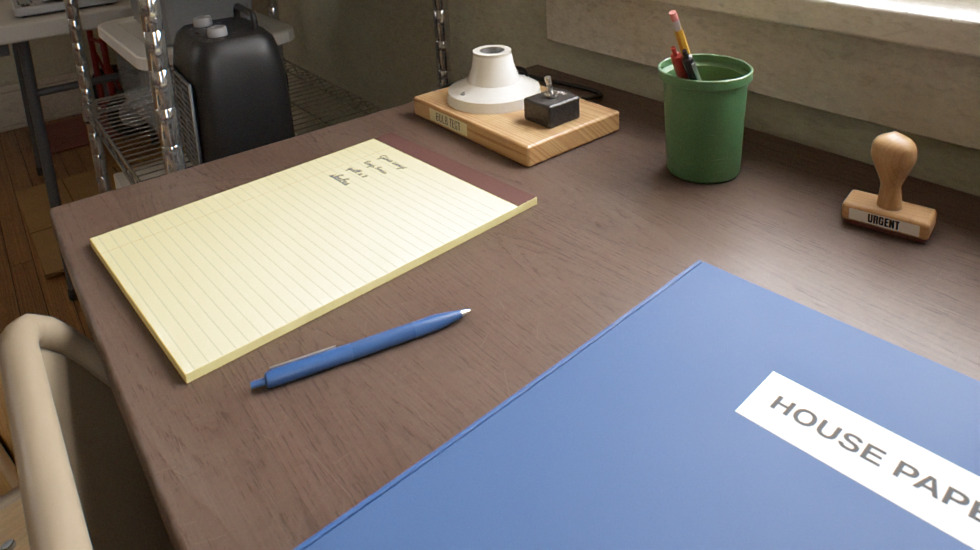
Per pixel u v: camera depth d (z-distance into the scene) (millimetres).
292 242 550
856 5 612
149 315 465
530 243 547
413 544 261
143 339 451
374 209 596
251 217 591
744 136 721
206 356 424
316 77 1712
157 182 679
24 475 318
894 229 524
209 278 506
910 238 520
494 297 482
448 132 771
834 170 637
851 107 671
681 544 256
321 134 781
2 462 762
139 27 1397
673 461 292
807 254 511
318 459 355
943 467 280
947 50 558
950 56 595
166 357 434
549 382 341
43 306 1716
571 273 505
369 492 335
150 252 542
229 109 995
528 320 457
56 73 3021
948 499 266
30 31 1489
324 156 707
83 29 1555
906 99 630
